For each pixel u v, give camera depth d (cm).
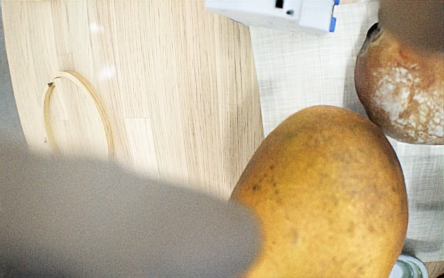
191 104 21.8
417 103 10.1
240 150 21.6
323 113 12.3
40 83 30.0
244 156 21.7
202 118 21.9
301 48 16.6
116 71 23.7
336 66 16.1
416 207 16.9
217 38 18.7
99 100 25.7
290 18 9.3
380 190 9.5
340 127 11.2
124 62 22.9
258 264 11.2
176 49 20.4
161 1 19.1
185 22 19.1
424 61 9.5
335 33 15.3
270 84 18.5
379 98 12.0
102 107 25.8
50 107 30.7
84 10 22.5
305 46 16.4
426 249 17.6
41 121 33.1
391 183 9.8
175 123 23.2
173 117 23.0
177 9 18.9
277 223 10.8
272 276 10.6
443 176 15.1
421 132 10.9
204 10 18.2
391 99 11.2
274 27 14.8
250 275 11.7
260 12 9.5
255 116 20.0
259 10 9.5
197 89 21.0
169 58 20.9
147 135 25.0
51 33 25.7
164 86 22.1
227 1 9.7
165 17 19.6
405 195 10.3
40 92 30.7
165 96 22.5
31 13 26.0
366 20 14.0
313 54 16.4
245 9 9.6
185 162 24.4
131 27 21.2
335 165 10.3
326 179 10.2
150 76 22.3
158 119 23.8
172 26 19.7
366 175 9.8
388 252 9.2
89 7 22.1
